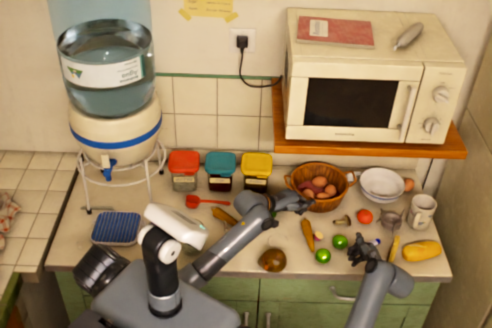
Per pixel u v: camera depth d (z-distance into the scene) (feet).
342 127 4.878
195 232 3.096
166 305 3.400
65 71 4.815
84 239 5.590
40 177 6.208
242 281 5.623
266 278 5.589
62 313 6.879
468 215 5.776
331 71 4.515
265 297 5.792
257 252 5.541
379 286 4.413
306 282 5.626
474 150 5.684
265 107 6.142
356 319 4.341
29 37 5.631
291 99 4.692
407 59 4.560
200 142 6.463
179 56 5.761
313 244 5.582
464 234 5.861
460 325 5.867
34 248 5.385
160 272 3.213
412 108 4.741
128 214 5.821
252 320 6.061
